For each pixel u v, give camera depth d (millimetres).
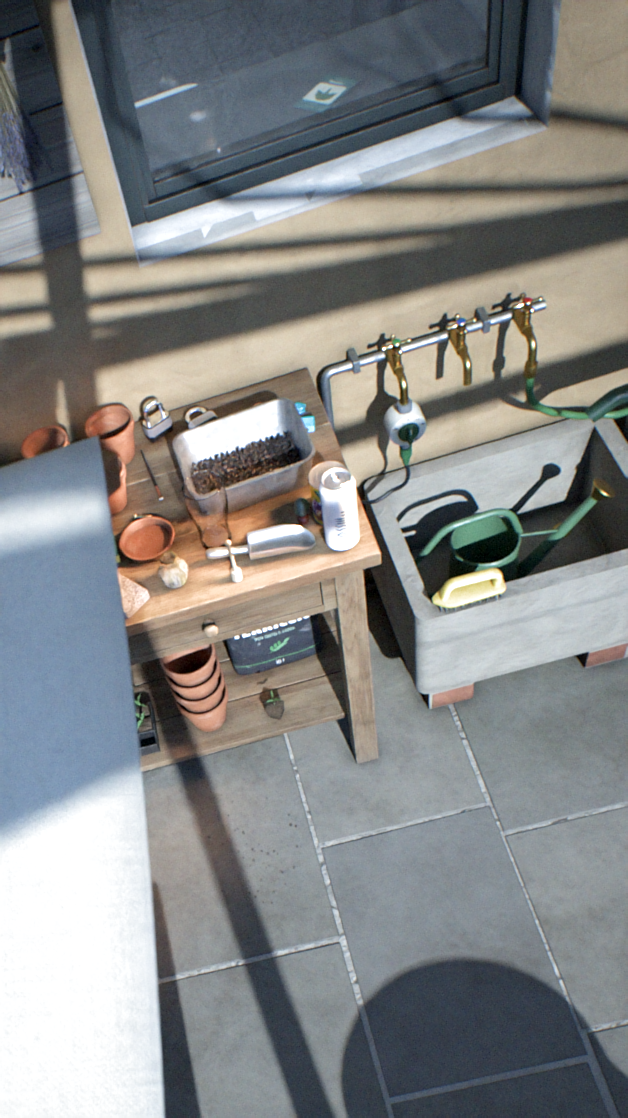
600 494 2276
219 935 2499
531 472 2520
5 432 2236
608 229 2038
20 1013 347
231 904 2532
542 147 1874
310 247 1972
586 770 2472
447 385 2316
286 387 2183
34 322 2017
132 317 2041
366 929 2413
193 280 1992
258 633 2504
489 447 2463
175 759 2592
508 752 2548
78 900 367
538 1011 2223
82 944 362
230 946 2477
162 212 2003
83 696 398
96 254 1915
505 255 2054
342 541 1889
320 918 2455
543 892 2350
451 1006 2275
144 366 2146
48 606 418
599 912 2295
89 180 1795
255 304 2059
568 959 2261
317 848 2553
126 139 1875
